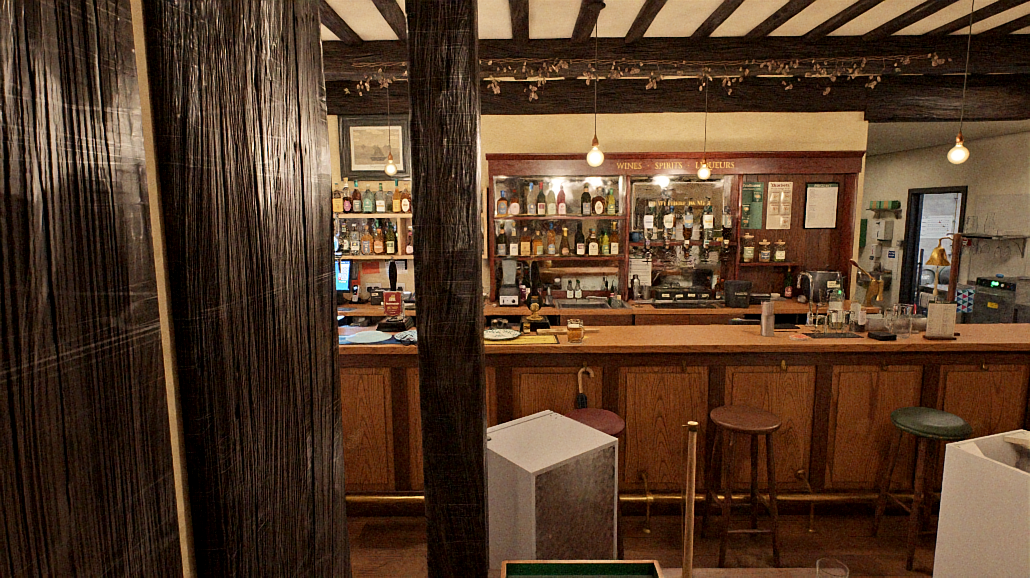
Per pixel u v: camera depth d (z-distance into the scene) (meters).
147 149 0.210
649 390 3.199
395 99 4.878
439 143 1.501
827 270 4.727
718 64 3.813
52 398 0.153
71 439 0.160
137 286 0.187
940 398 3.209
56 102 0.156
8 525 0.140
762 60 3.793
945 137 6.232
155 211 0.214
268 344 0.280
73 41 0.162
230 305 0.244
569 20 3.457
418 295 1.558
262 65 0.277
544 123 4.922
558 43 3.801
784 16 3.303
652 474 3.270
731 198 4.962
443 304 1.561
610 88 4.858
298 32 0.322
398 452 3.255
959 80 4.823
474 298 1.558
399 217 4.812
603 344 3.095
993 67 3.853
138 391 0.187
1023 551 1.979
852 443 3.236
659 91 4.866
